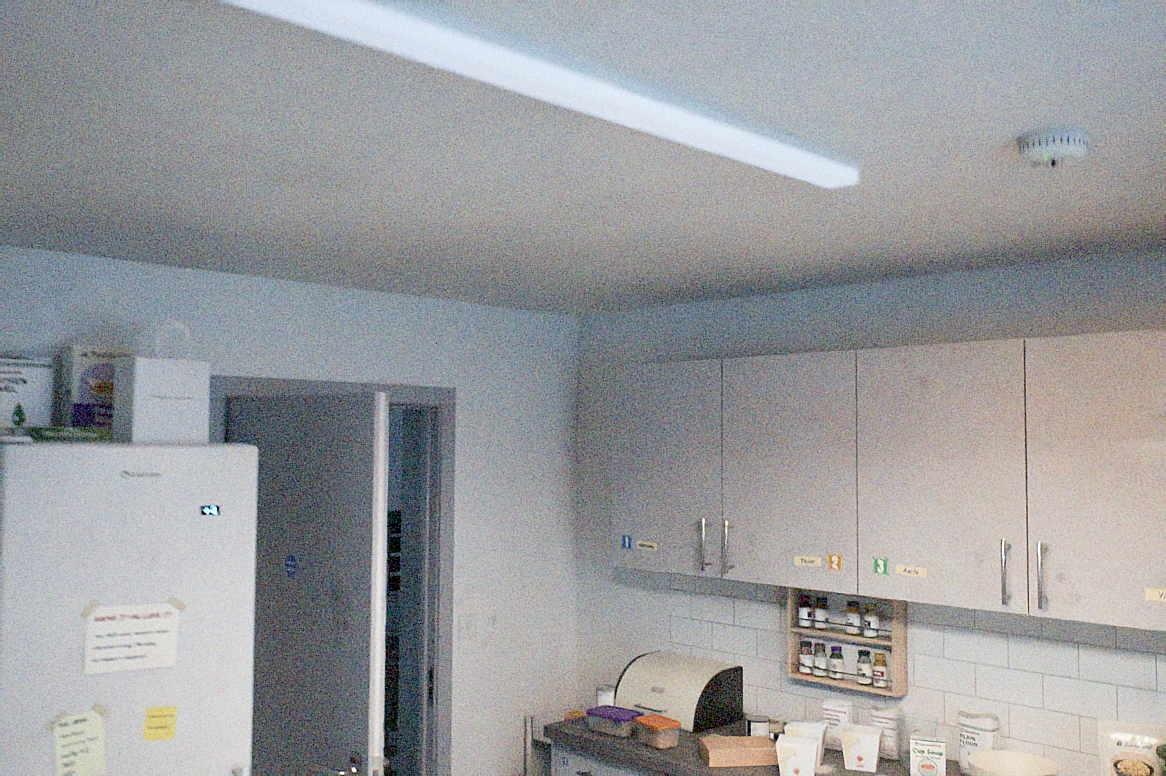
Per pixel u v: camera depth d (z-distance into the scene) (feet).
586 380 14.560
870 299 11.505
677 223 8.530
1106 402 8.697
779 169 6.253
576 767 11.614
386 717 19.652
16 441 7.670
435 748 12.796
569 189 7.418
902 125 5.892
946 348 9.705
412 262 10.444
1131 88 5.263
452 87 5.313
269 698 10.235
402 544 14.090
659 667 12.350
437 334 13.039
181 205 7.998
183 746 8.411
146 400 8.769
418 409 13.078
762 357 11.157
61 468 7.848
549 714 13.881
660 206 7.927
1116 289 9.714
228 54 4.881
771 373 11.067
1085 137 5.947
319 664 9.623
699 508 11.671
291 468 10.125
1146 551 8.435
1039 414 9.080
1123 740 8.932
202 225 8.729
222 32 4.620
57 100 5.555
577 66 4.890
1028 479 9.123
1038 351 9.109
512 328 13.885
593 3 4.291
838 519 10.428
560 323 14.487
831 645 11.633
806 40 4.668
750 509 11.183
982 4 4.277
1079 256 9.882
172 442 8.927
